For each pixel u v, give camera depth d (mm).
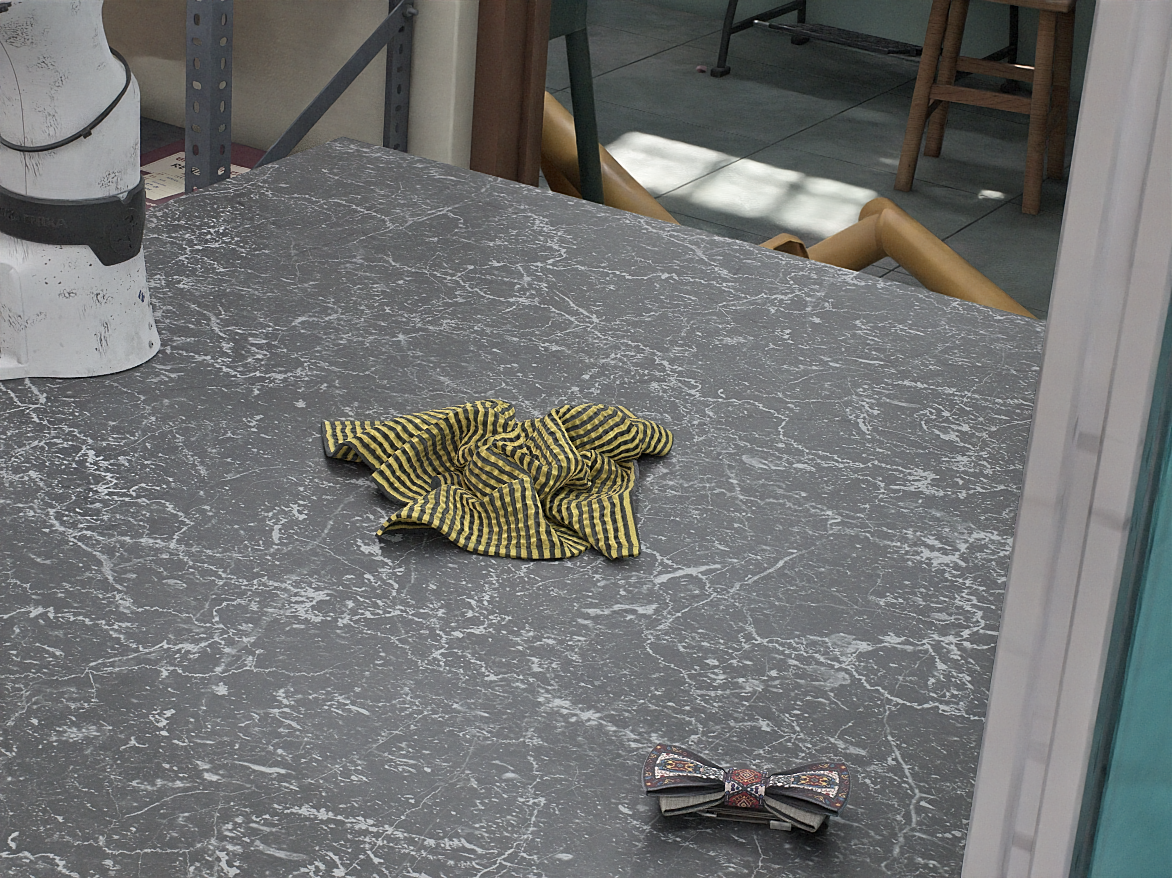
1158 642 675
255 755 1520
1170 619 676
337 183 2487
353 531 1800
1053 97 5515
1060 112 5501
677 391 2074
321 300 2201
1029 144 5309
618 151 5540
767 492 1910
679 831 1478
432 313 2192
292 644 1646
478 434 1857
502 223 2415
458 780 1511
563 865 1437
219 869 1409
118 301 2016
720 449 1975
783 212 5246
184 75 3448
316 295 2211
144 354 2046
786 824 1484
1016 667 682
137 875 1398
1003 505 1919
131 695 1573
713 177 5423
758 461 1960
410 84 3252
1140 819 707
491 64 3231
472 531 1799
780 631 1710
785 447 1987
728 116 5838
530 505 1790
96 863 1406
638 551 1780
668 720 1592
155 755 1512
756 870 1447
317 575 1736
